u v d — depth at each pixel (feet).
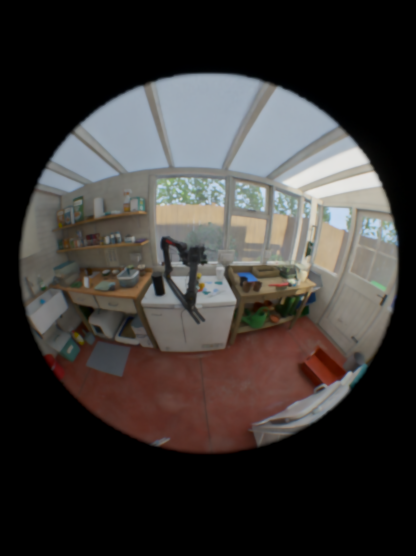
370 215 1.776
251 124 1.349
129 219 3.565
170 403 1.959
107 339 3.555
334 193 3.243
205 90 0.710
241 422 1.421
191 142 2.272
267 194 3.949
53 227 2.366
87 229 3.316
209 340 3.675
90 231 3.378
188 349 3.786
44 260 2.022
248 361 3.517
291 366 2.932
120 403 1.459
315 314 4.794
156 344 3.879
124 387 2.029
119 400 1.538
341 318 3.208
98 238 3.226
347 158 1.137
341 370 1.620
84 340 3.023
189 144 2.352
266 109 0.970
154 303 2.825
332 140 0.865
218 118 1.430
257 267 4.726
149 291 3.276
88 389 1.321
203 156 2.969
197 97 0.867
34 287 1.429
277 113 0.985
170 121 1.434
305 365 2.538
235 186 3.746
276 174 3.233
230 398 2.224
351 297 2.893
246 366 3.322
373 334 1.303
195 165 3.505
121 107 0.671
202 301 3.033
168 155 2.506
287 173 3.239
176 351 3.783
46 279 2.097
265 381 2.630
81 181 2.316
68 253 3.262
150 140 1.939
